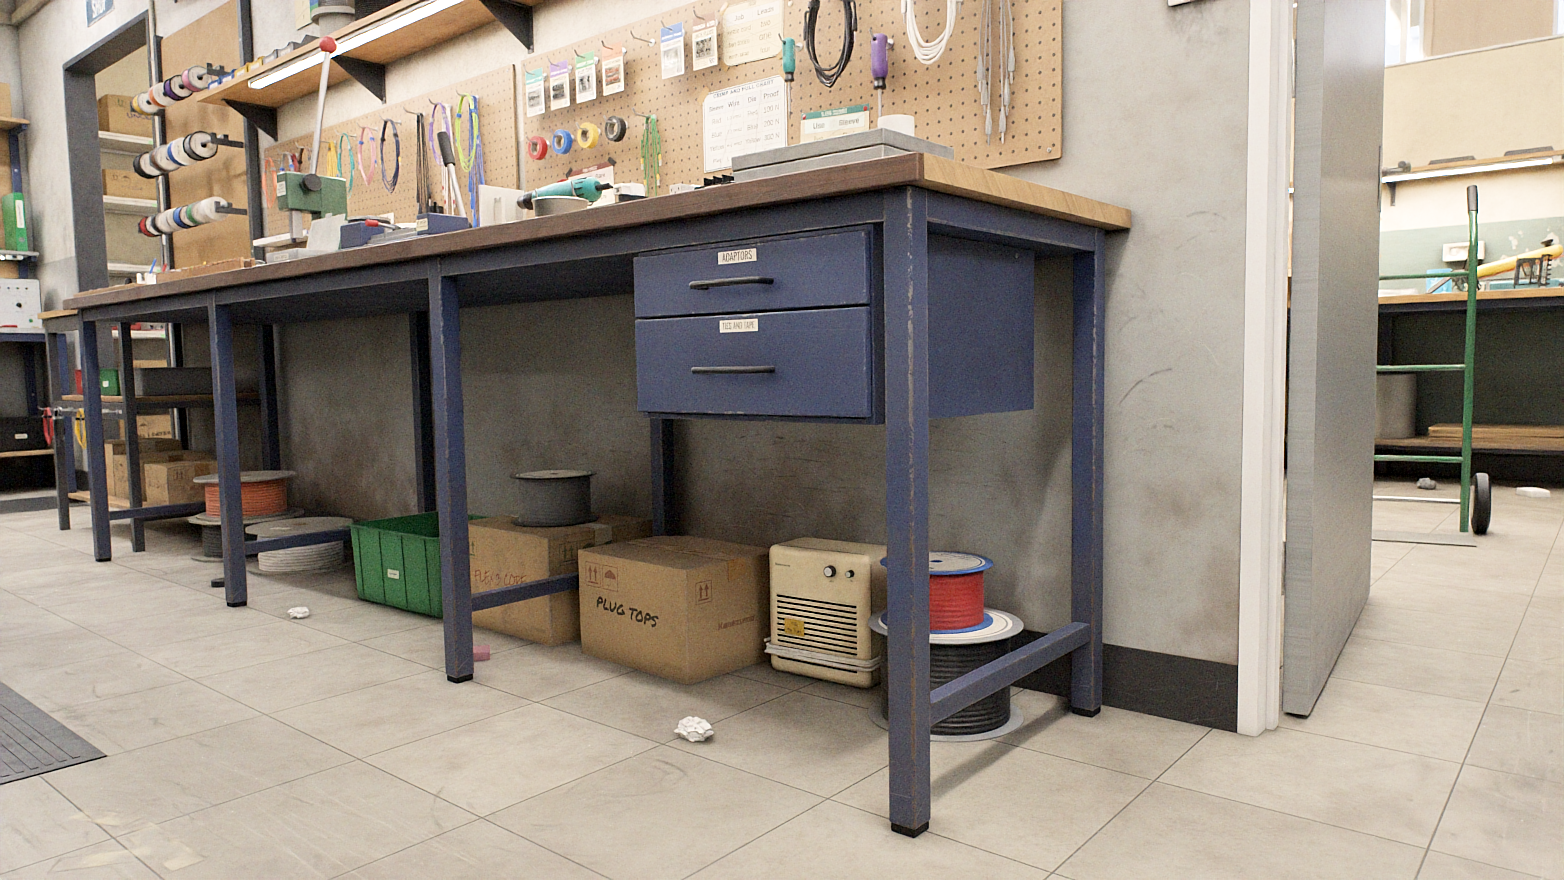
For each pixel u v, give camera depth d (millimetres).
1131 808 1347
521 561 2222
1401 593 2528
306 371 3562
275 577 2961
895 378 1238
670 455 2333
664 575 1922
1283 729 1622
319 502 3568
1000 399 1524
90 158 5068
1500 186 4663
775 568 1947
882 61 1881
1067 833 1279
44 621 2476
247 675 2006
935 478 1935
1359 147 2015
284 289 2280
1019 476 1822
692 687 1884
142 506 3428
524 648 2166
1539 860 1191
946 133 1854
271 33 3555
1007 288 1528
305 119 3439
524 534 2207
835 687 1870
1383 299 4404
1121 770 1472
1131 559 1700
